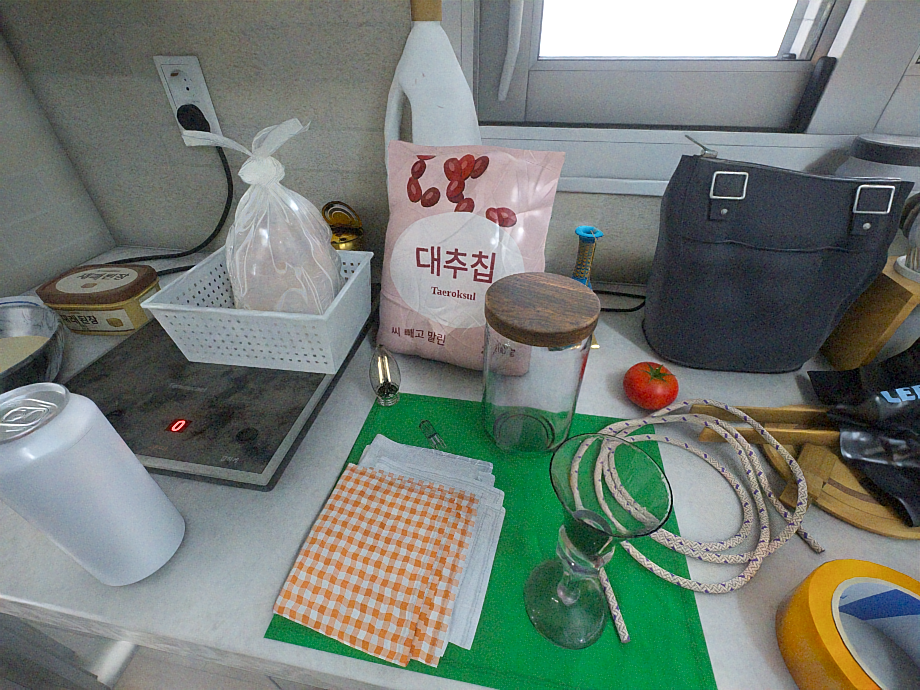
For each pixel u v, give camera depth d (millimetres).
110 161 750
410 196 490
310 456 430
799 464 393
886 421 403
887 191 425
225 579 334
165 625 308
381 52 574
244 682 459
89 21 616
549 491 394
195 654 323
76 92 684
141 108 681
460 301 491
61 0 606
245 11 573
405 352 545
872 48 498
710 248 451
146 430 404
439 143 502
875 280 486
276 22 575
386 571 321
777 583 328
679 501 386
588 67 600
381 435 436
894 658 289
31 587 330
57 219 752
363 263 503
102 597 324
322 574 321
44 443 245
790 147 559
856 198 420
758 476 393
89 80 669
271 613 314
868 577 286
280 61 603
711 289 475
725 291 473
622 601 318
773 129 614
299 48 589
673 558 344
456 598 312
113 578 316
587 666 286
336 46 580
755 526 366
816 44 547
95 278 599
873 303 486
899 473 387
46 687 815
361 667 287
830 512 372
